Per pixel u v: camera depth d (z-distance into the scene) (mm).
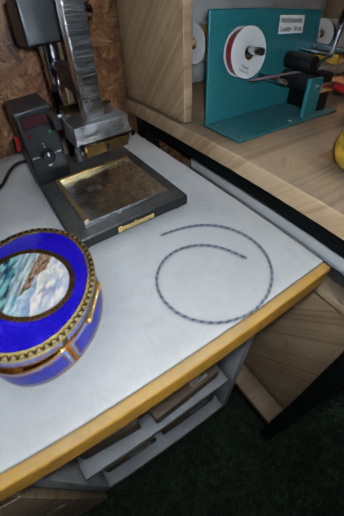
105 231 346
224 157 431
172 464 864
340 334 496
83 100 301
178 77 448
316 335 556
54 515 523
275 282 306
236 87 461
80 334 244
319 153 405
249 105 503
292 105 541
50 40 310
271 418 810
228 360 669
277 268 319
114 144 332
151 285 310
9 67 466
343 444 869
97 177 417
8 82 481
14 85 490
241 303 289
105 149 332
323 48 474
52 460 199
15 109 354
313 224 373
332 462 835
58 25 304
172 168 483
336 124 483
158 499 795
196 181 451
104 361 252
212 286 306
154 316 283
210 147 449
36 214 411
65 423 216
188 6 366
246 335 279
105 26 511
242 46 382
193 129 476
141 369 246
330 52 434
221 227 370
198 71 676
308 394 555
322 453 853
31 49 468
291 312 595
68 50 268
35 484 388
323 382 495
